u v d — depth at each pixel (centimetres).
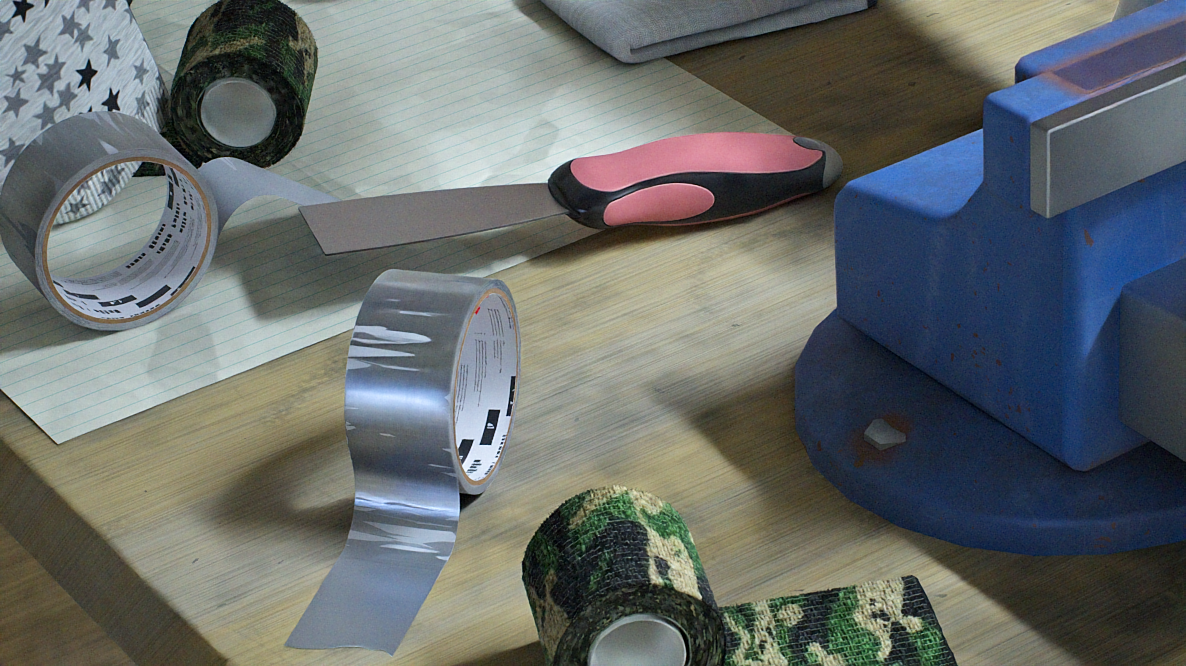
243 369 112.2
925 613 97.8
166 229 117.2
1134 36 96.2
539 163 123.4
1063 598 98.2
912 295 103.7
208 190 114.1
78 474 107.4
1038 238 97.0
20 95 117.1
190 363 112.7
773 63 129.4
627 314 113.8
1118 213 96.1
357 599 100.4
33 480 107.9
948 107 125.3
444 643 98.2
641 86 128.3
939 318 102.9
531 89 128.6
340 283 116.7
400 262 117.7
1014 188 93.8
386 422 101.5
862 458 102.8
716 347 111.6
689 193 117.0
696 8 130.3
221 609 100.4
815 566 100.4
